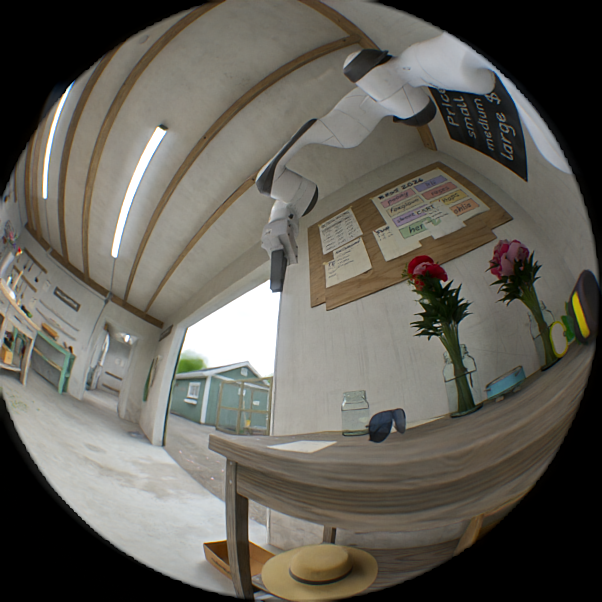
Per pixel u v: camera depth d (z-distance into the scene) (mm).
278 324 1211
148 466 966
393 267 846
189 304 3016
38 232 1122
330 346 891
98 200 1386
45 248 1494
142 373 3243
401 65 97
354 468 141
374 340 757
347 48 444
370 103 231
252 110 1005
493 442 61
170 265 2508
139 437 1708
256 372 9799
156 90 601
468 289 550
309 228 1548
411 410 510
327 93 866
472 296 527
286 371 985
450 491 69
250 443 277
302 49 504
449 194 754
